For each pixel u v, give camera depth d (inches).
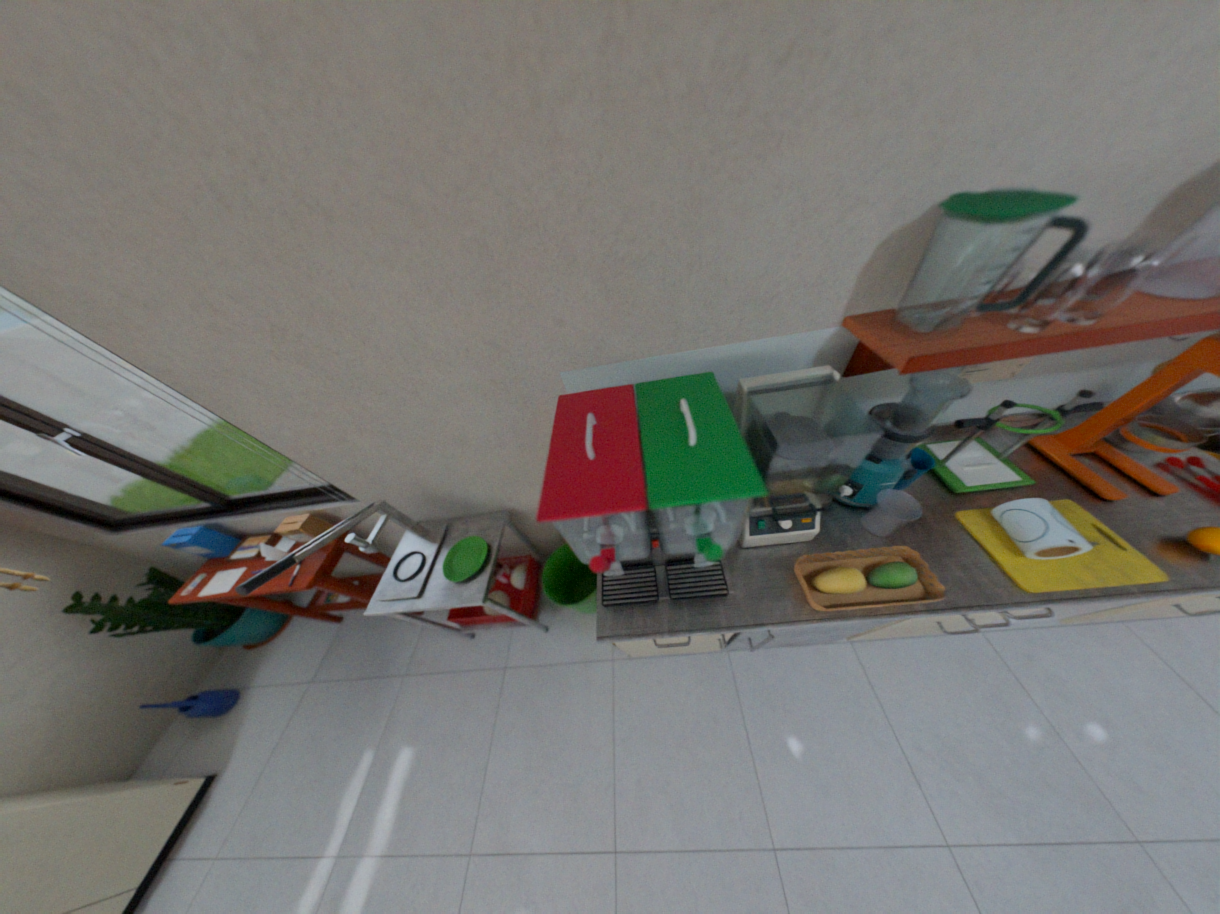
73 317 25.79
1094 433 35.44
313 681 64.60
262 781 54.56
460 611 61.34
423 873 44.36
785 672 53.18
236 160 19.06
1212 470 34.08
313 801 51.63
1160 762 40.54
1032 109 18.92
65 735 52.50
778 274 25.91
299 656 68.67
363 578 69.34
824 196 21.90
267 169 19.45
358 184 20.23
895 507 37.01
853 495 35.53
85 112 17.24
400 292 25.59
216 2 14.80
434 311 26.96
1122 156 20.85
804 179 21.11
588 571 69.95
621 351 30.98
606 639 32.33
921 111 18.80
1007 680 48.12
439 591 44.36
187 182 19.72
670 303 27.41
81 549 56.25
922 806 41.28
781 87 17.80
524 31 15.90
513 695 57.27
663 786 46.38
